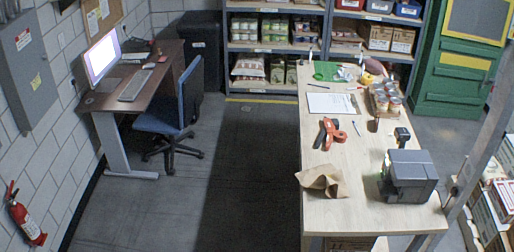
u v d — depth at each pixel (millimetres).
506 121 1038
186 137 3209
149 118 2655
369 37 3294
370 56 3335
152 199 2618
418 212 1430
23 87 1529
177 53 2995
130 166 2893
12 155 1597
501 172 2168
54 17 1896
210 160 2978
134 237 2327
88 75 2195
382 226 1380
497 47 2905
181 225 2438
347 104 2072
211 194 2681
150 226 2415
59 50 2030
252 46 3373
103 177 2776
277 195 2686
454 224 2407
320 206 1472
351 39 3256
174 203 2597
